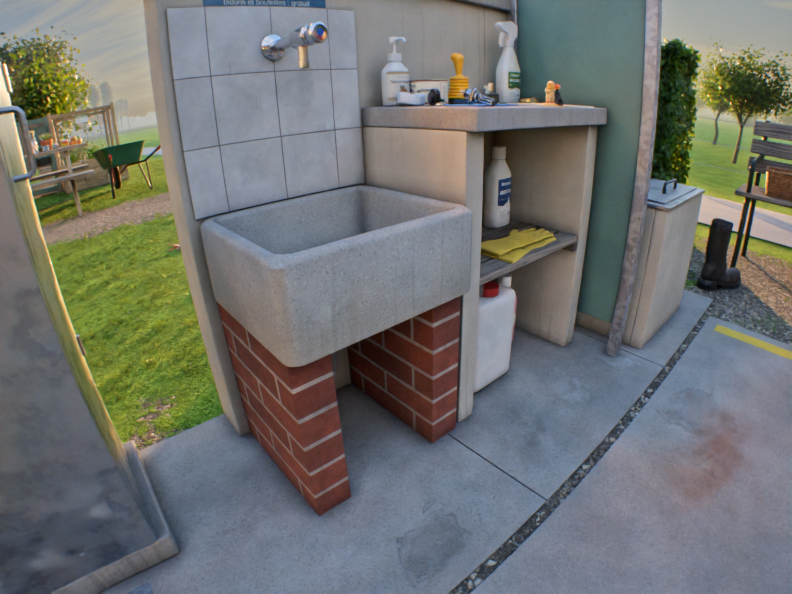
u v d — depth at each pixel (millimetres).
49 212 4486
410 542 856
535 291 1538
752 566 689
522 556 806
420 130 960
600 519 865
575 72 1231
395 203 1038
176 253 2667
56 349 564
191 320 1816
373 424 1202
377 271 764
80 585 672
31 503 581
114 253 2766
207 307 991
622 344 1505
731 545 740
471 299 1049
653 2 958
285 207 1004
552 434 1126
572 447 1075
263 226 982
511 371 1400
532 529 869
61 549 633
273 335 717
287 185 1024
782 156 1904
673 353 1428
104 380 1410
